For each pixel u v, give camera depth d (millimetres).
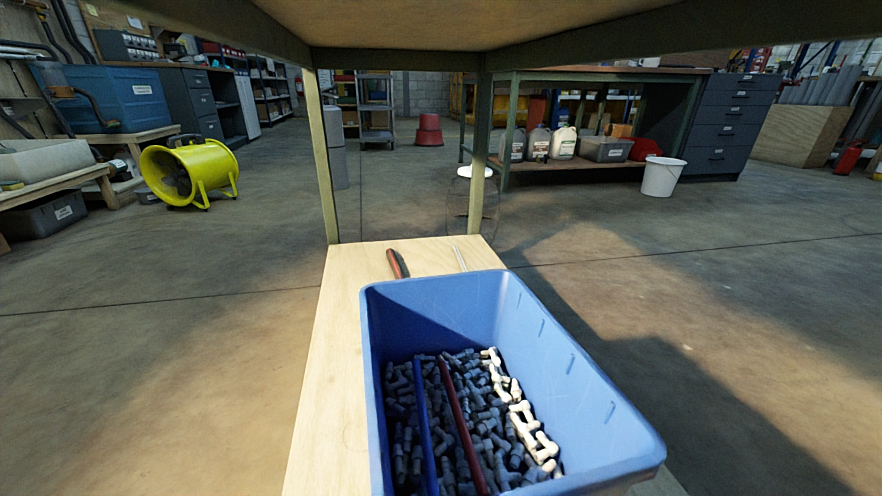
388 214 2181
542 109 3071
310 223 2024
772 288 1424
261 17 503
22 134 1995
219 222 2021
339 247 1277
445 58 1097
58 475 715
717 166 2932
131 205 2278
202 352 1046
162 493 686
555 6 469
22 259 1574
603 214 2232
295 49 760
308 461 552
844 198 2633
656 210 2318
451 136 5585
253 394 907
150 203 2301
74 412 851
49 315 1201
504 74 2426
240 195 2511
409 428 553
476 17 551
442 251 1257
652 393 926
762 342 1119
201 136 2226
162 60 3192
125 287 1370
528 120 3294
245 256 1628
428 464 482
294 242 1779
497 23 601
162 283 1401
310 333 1131
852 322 1221
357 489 514
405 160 3755
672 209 2342
